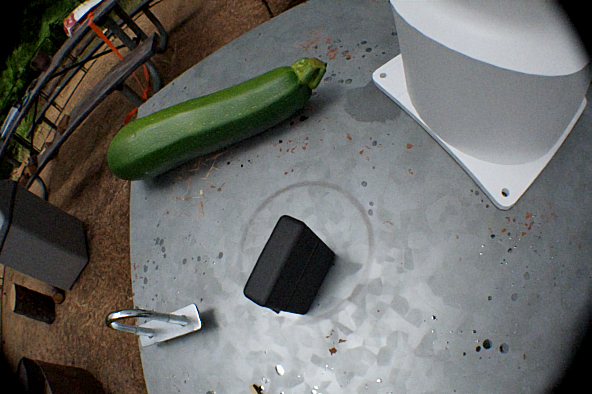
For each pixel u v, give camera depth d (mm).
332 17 254
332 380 134
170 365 172
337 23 247
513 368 96
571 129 123
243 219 197
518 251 120
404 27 119
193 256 202
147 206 244
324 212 177
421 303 134
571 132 123
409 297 138
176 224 221
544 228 117
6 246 999
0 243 957
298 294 136
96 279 1390
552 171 124
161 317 148
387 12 230
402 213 157
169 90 314
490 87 97
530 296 108
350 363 135
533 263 113
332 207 176
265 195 198
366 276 152
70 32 1442
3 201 984
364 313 144
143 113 319
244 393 147
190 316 167
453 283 131
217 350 165
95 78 2975
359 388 127
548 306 100
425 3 112
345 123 197
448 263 136
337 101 207
